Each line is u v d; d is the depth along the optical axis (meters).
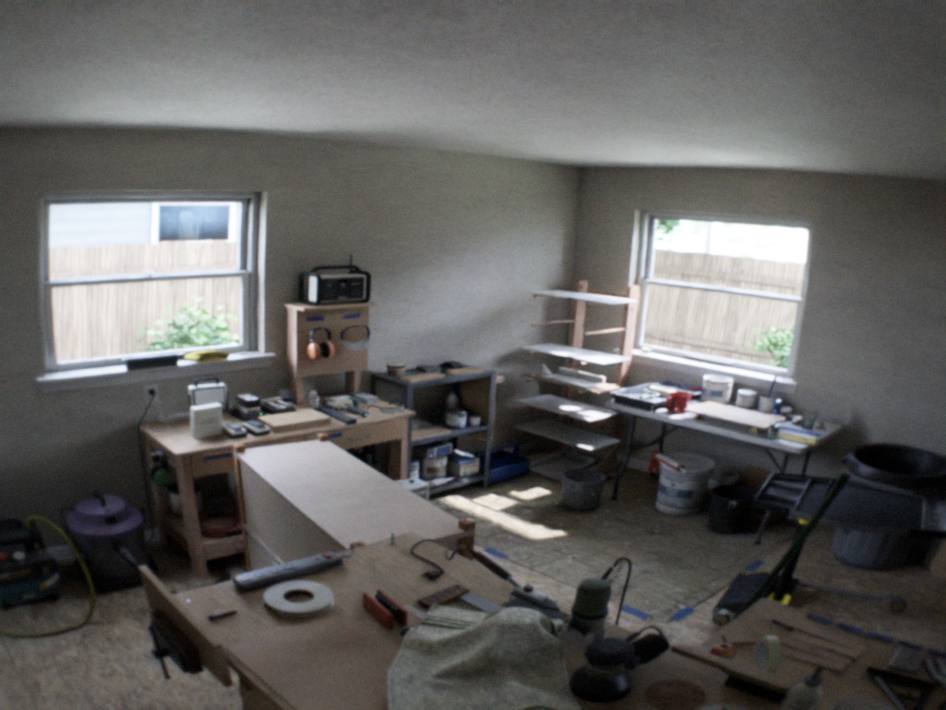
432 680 1.272
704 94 1.816
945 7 0.785
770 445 3.379
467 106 2.332
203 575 2.930
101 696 1.938
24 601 2.376
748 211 3.953
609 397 4.876
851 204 3.490
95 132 2.666
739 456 4.205
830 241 3.620
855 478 3.183
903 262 3.331
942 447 3.267
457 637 1.404
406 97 2.170
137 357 3.040
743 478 4.196
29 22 1.023
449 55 1.544
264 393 3.568
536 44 1.401
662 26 1.176
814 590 2.968
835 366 3.699
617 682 1.232
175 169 2.972
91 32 1.164
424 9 1.154
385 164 3.735
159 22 1.153
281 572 1.688
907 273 3.324
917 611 2.654
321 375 3.780
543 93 2.012
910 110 1.597
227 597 1.575
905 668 1.296
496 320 4.564
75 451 2.926
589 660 1.225
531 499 4.177
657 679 1.301
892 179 3.289
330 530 2.101
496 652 1.345
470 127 2.909
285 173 3.357
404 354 4.129
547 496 4.228
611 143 3.230
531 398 4.819
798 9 0.954
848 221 3.522
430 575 1.754
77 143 2.626
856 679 1.292
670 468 3.899
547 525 3.800
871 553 3.103
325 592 1.619
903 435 3.433
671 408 3.861
